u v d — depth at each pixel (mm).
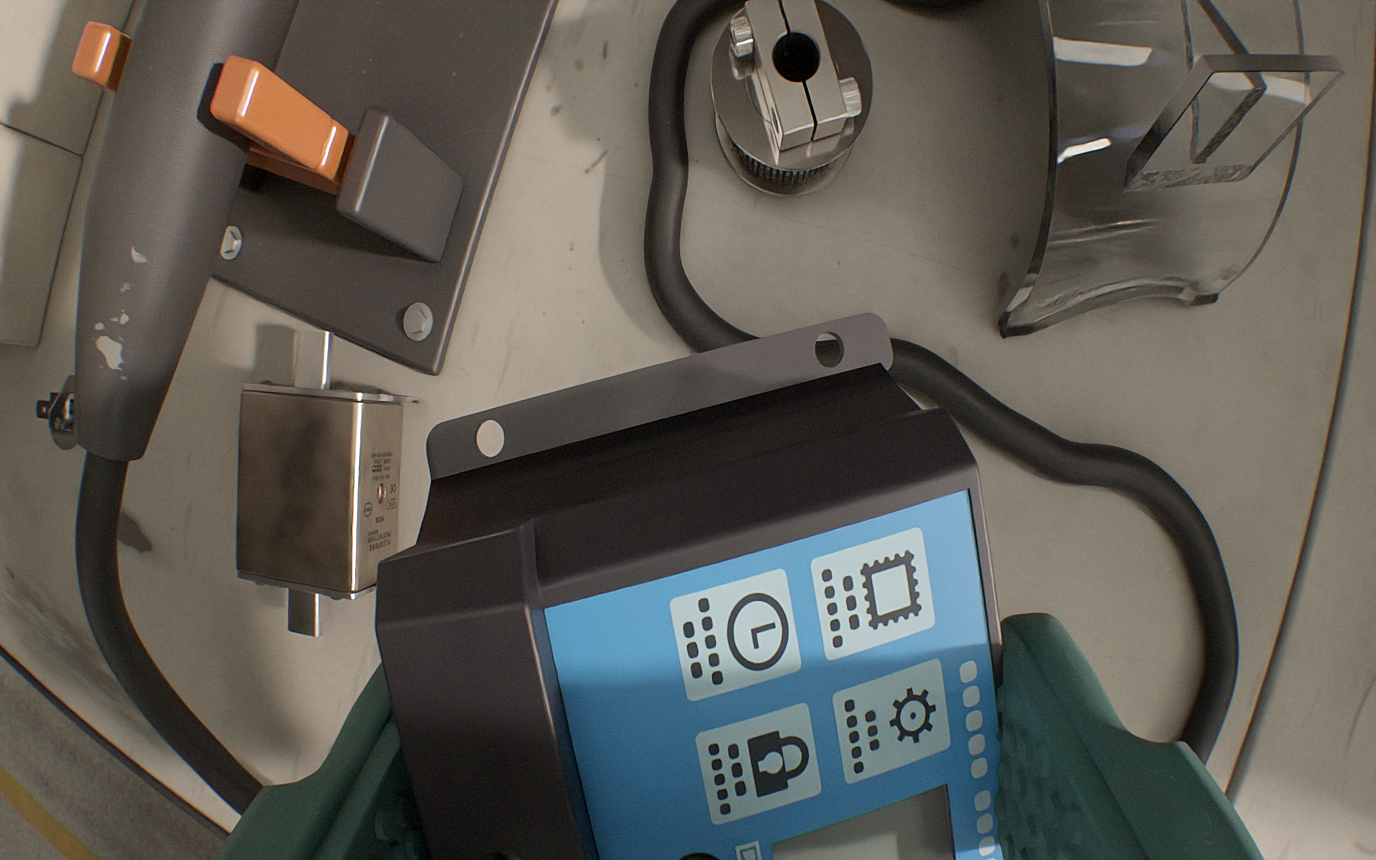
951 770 77
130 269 128
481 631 68
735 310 212
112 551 146
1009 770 74
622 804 75
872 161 208
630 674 75
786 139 177
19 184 201
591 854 71
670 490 80
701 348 204
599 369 215
